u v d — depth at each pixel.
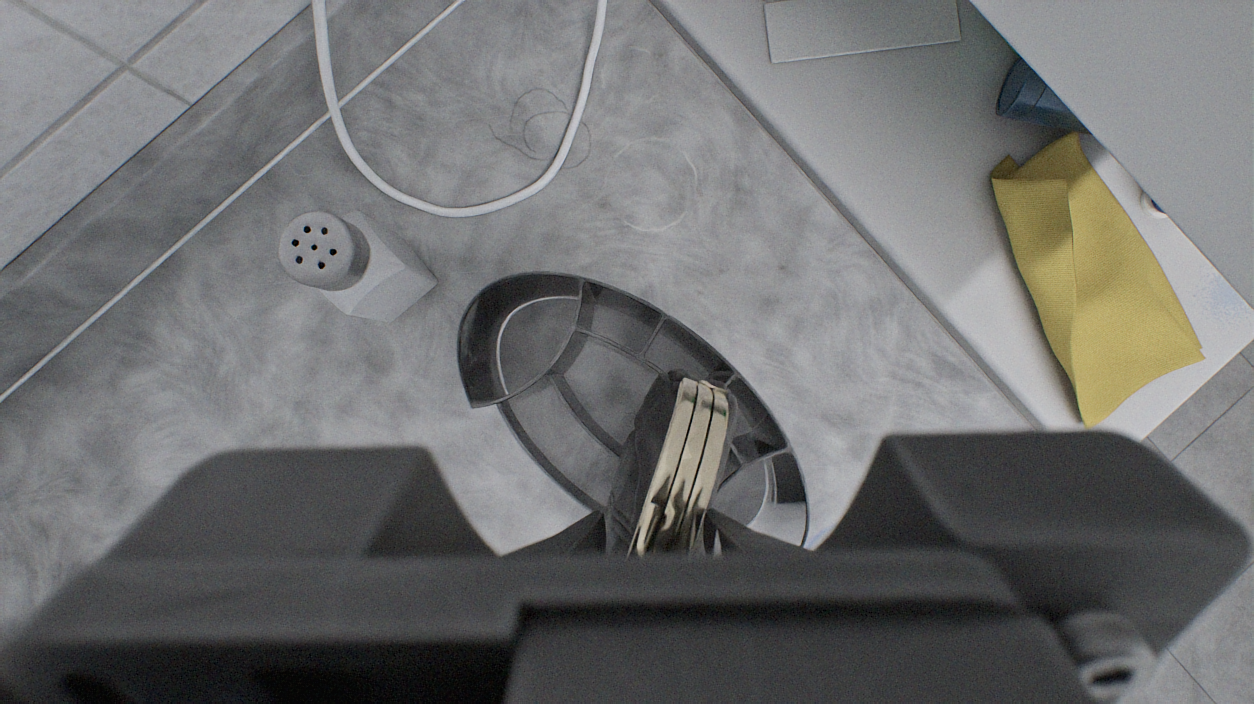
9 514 0.369
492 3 0.377
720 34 0.426
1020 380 0.418
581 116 0.371
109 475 0.369
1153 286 0.415
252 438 0.369
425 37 0.376
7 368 0.355
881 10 0.423
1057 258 0.393
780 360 0.369
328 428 0.369
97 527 0.368
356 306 0.312
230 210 0.374
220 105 0.315
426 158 0.374
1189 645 1.248
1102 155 0.422
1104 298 0.405
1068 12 0.204
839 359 0.369
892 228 0.422
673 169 0.373
